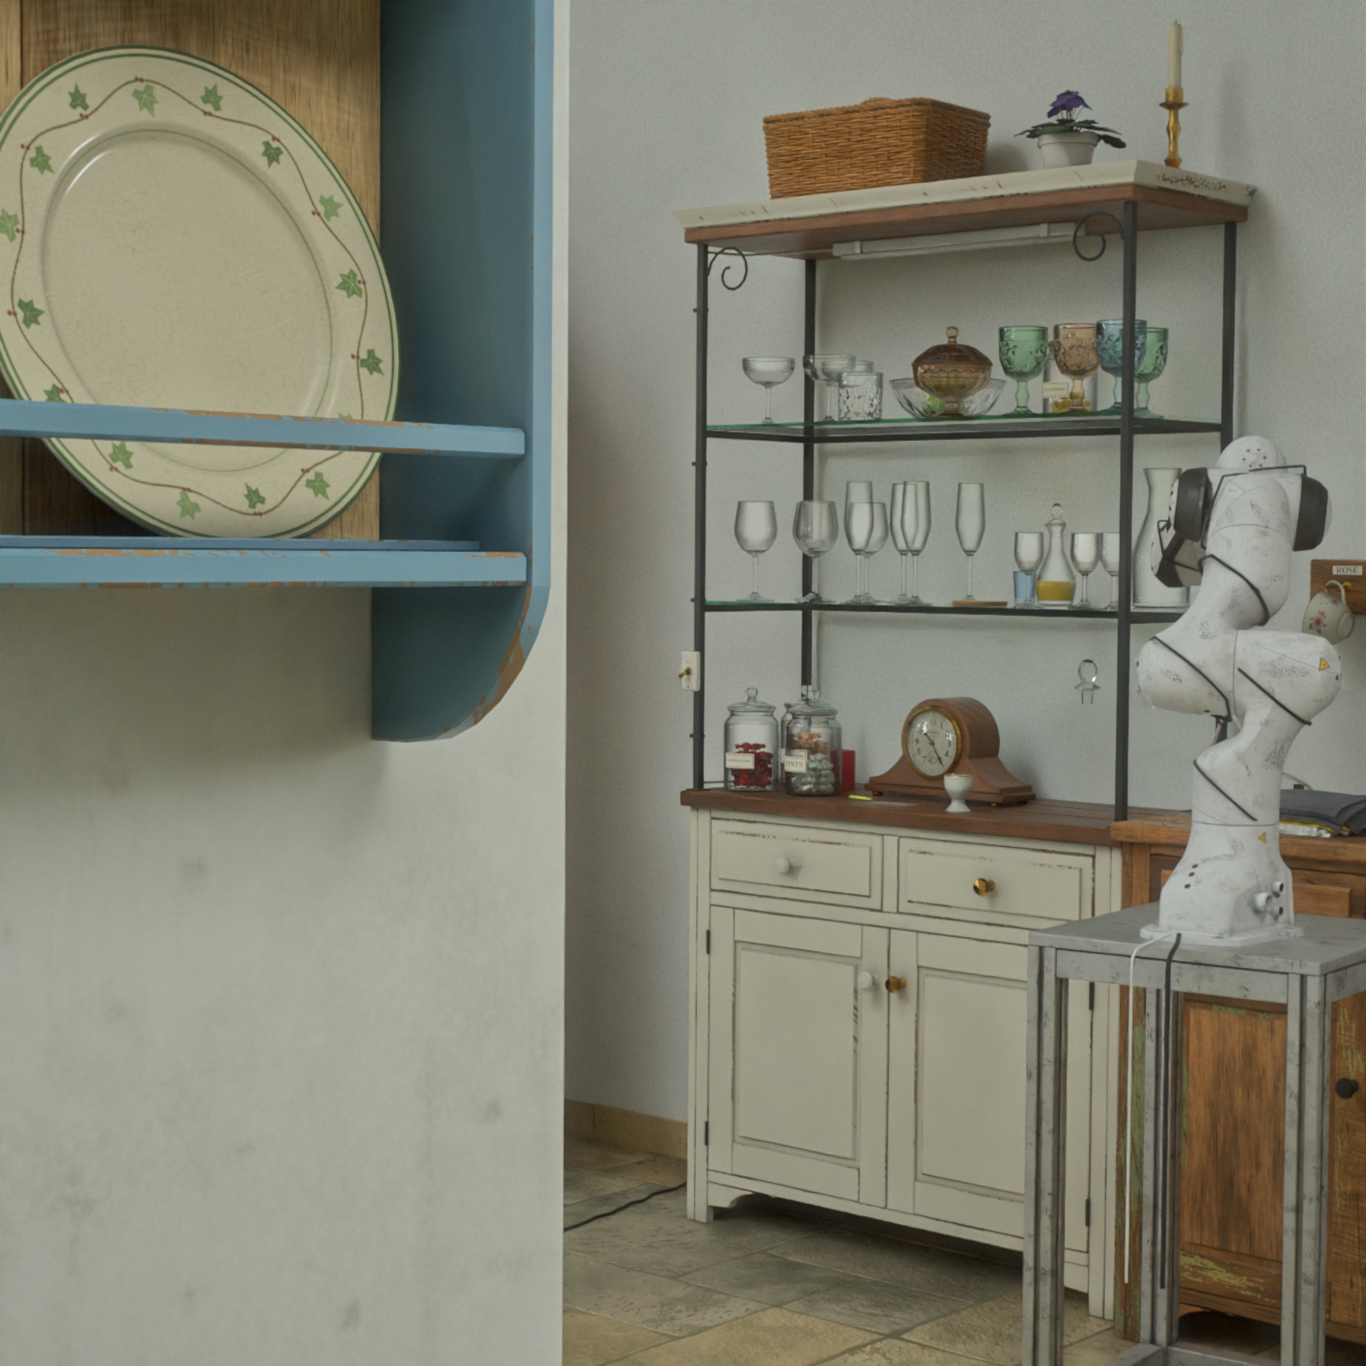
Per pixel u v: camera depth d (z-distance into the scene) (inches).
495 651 54.86
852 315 192.87
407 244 56.31
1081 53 178.76
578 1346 157.53
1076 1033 164.57
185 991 54.14
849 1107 177.16
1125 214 160.49
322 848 56.80
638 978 209.67
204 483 50.85
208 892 54.49
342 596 56.95
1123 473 161.17
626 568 209.13
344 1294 57.79
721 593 202.40
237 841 55.02
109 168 51.02
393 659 57.03
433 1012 59.50
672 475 205.46
